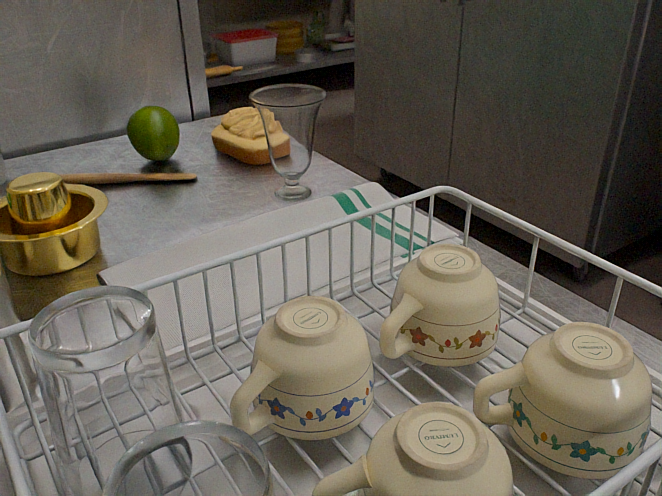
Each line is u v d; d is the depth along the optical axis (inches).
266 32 155.82
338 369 14.77
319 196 30.16
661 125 73.95
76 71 35.71
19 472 11.11
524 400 14.70
